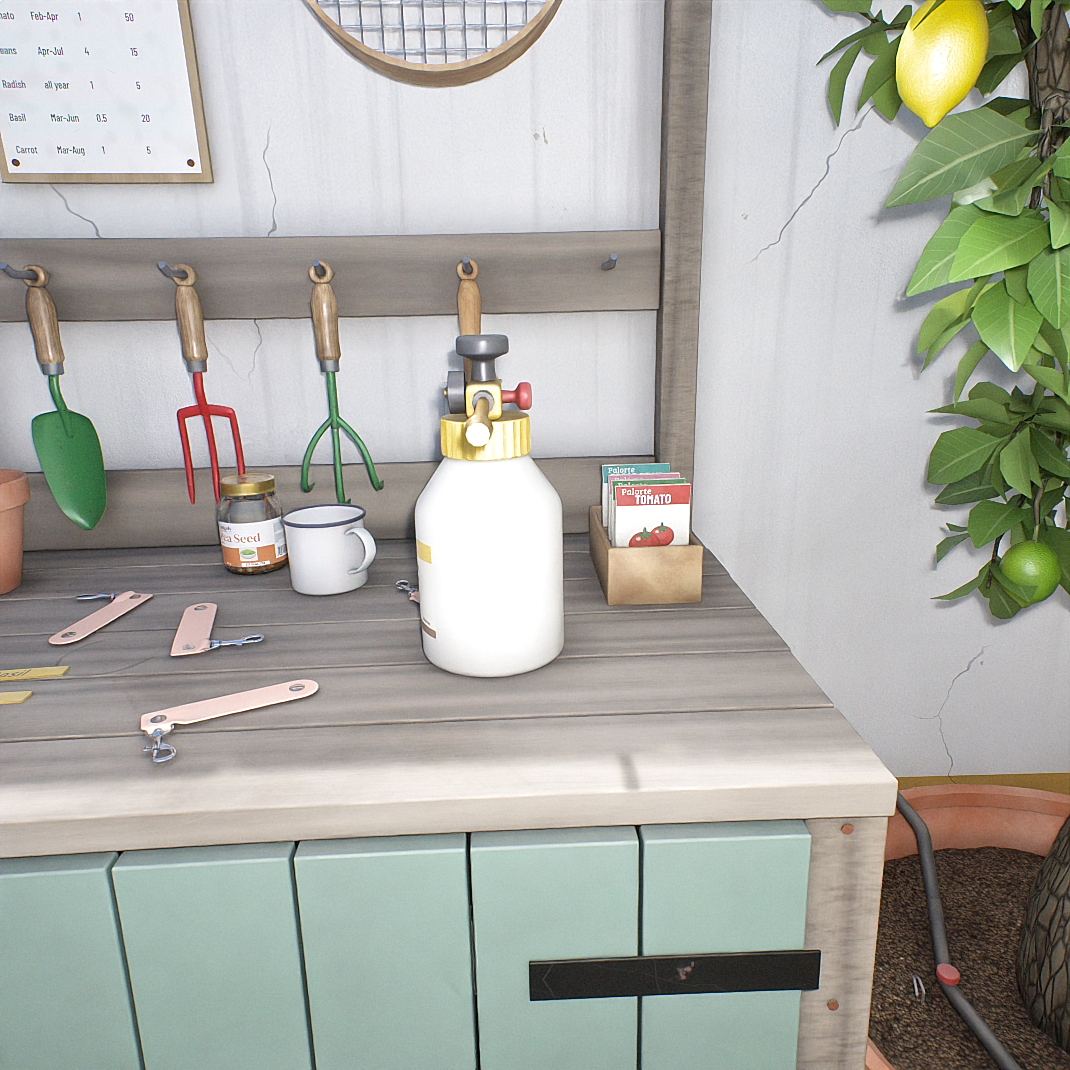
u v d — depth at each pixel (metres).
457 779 0.524
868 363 1.039
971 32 0.562
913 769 1.207
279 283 0.949
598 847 0.507
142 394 1.016
